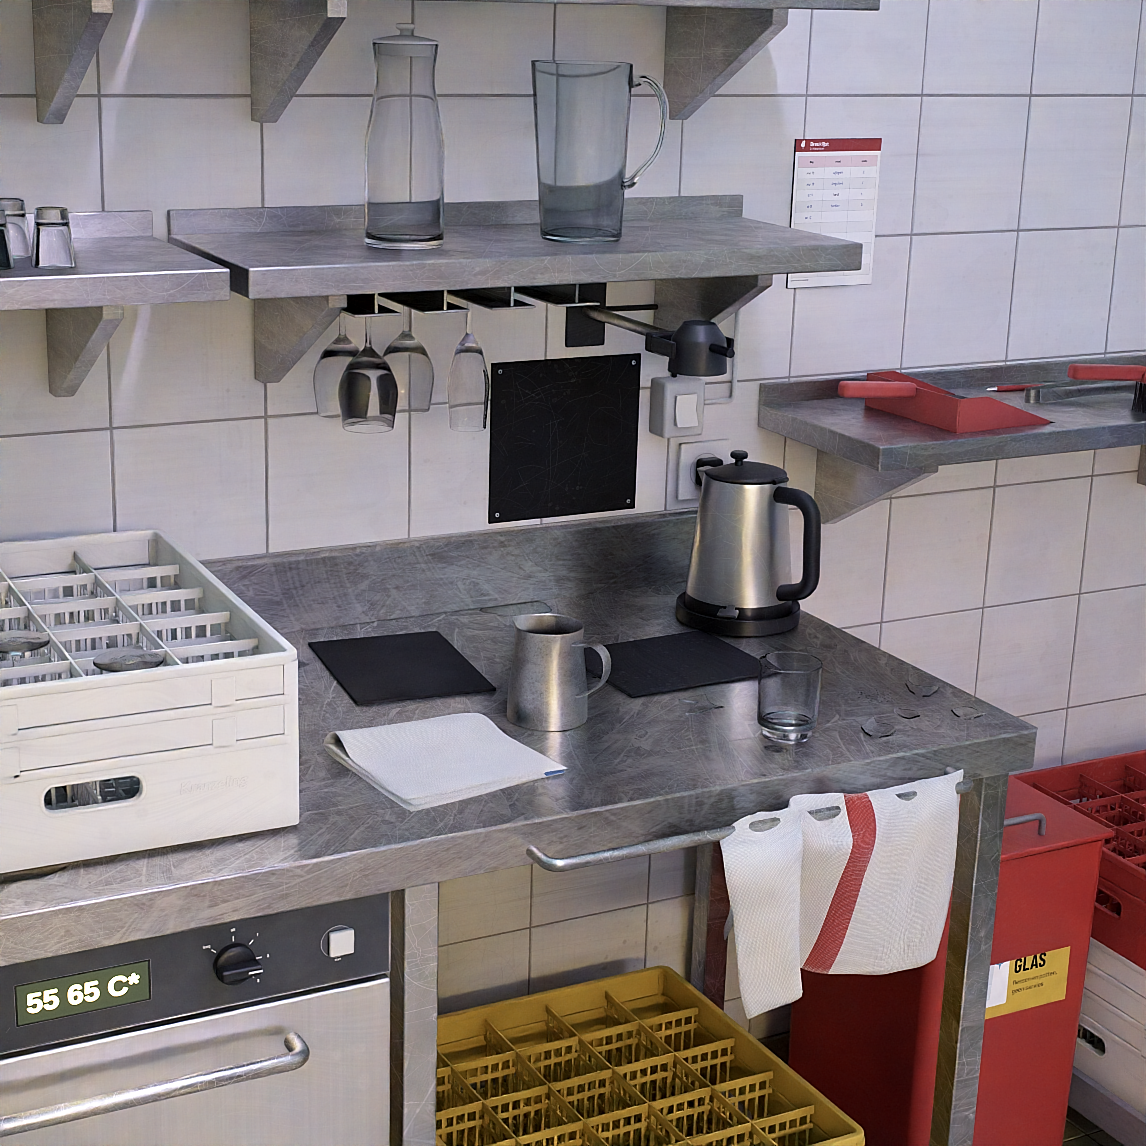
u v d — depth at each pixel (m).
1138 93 3.114
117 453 2.512
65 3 2.190
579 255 2.400
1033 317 3.135
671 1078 2.768
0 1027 1.891
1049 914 2.828
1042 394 2.993
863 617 3.137
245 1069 1.976
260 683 1.991
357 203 2.571
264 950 2.001
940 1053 2.559
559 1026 2.836
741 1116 2.607
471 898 2.936
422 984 2.124
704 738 2.333
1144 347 3.258
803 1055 3.067
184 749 1.973
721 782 2.207
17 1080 1.914
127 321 2.473
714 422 2.912
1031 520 3.244
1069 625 3.345
